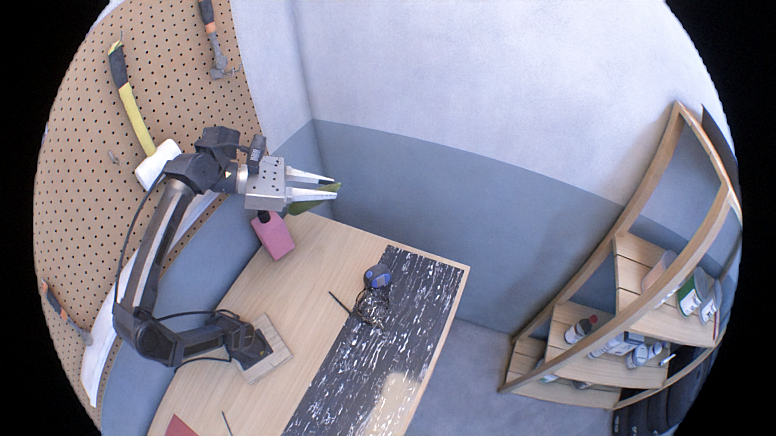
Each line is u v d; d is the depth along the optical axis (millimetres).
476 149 772
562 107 563
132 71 293
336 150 1012
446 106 714
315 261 828
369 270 730
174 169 350
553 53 479
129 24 215
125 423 328
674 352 759
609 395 1039
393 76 709
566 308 999
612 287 876
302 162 981
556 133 620
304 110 888
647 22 253
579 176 667
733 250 308
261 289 767
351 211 1248
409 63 662
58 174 184
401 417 544
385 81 731
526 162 725
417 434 1164
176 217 346
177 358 328
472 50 568
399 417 544
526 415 1163
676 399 446
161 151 405
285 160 889
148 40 290
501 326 1453
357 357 644
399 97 753
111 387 327
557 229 833
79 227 269
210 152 428
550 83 536
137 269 288
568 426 1057
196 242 629
